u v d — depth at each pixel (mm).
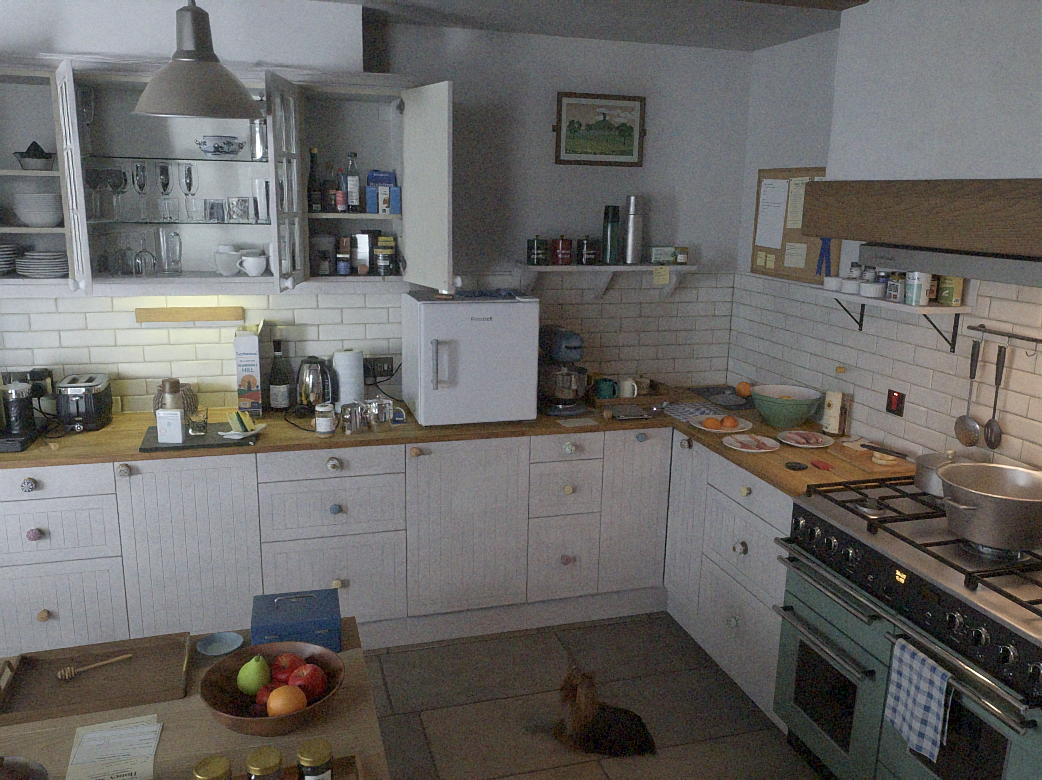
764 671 2970
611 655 3442
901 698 2177
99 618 3051
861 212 2408
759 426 3472
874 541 2347
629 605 3757
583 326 3967
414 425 3373
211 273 3328
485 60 3578
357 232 3570
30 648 3005
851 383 3350
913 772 2231
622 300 3997
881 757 2350
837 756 2538
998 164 1980
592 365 4026
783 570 2830
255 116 2520
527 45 3614
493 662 3372
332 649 1976
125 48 2926
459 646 3485
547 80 3672
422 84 3526
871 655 2375
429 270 3156
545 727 2967
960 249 2080
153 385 3476
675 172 3937
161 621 3118
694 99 3885
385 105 3488
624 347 4054
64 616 3014
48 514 2922
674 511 3587
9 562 2919
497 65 3597
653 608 3797
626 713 2956
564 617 3674
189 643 1896
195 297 3447
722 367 4233
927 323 2942
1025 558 2248
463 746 2855
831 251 3415
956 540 2266
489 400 3327
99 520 2975
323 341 3637
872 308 3207
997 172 1983
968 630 2030
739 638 3123
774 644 2902
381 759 1616
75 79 2934
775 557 2872
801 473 2887
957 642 2065
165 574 3084
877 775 2369
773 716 3020
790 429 3437
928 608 2153
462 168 3651
